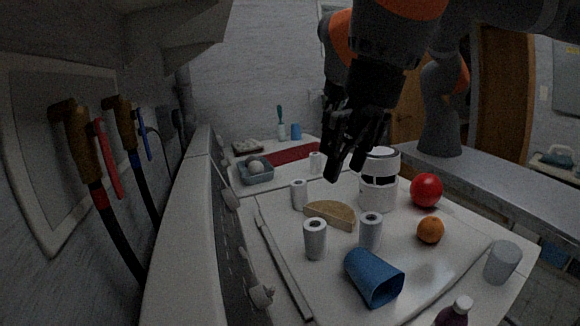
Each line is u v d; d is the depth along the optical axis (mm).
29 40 93
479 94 2368
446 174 747
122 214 304
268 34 1265
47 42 125
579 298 421
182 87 1035
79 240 166
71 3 156
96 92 249
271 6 1218
